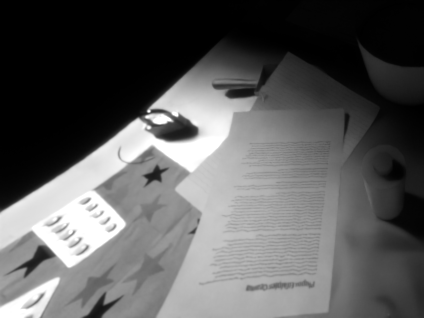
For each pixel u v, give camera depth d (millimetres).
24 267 498
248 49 707
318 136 583
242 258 473
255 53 700
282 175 543
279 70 598
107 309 460
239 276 461
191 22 1436
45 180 1470
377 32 592
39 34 1933
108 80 1749
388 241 484
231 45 714
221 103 627
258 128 591
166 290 462
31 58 1837
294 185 533
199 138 585
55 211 531
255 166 552
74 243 501
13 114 1652
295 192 526
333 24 745
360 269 464
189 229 498
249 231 493
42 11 2035
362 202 517
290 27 744
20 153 1544
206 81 658
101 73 1776
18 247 511
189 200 521
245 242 484
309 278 459
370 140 578
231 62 686
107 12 2044
